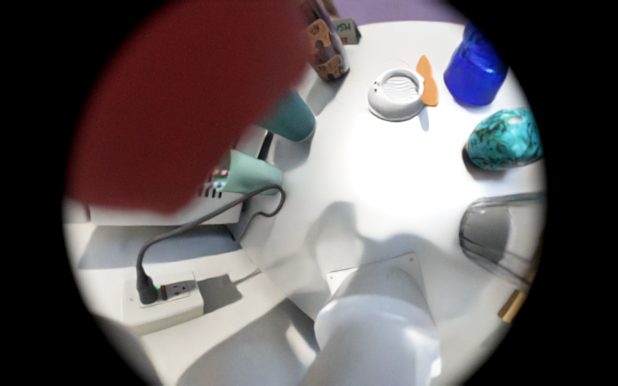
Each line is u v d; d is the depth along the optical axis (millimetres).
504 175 62
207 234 342
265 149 290
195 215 204
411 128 133
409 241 130
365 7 402
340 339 69
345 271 167
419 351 52
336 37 123
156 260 173
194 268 217
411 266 121
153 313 80
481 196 82
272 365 113
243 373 89
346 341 64
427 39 96
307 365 125
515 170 52
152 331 72
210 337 117
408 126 135
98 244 93
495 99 56
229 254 314
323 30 107
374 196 160
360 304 90
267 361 117
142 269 84
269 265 257
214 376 70
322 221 199
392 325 67
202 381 57
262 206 279
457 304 80
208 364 81
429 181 121
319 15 88
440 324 86
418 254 122
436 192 116
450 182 106
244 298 215
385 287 92
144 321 64
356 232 169
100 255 85
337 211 187
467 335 58
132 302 70
